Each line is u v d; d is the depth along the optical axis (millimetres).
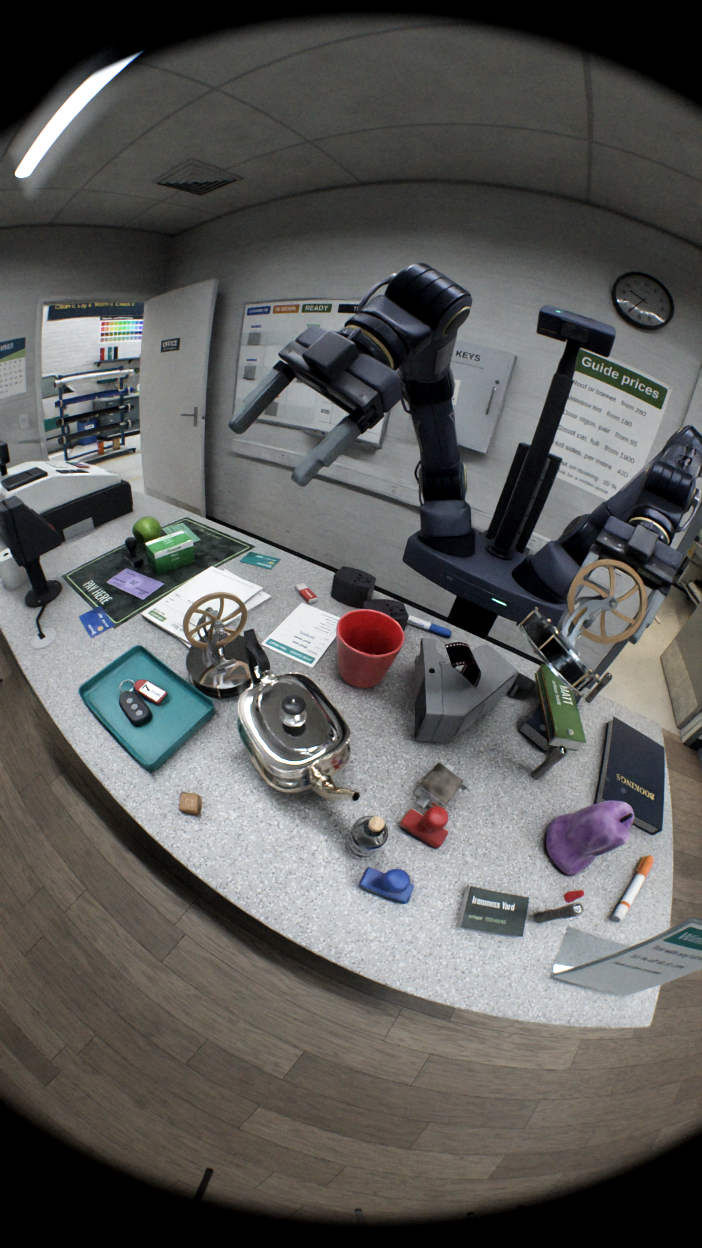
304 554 2450
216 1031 457
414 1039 535
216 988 589
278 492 2265
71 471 683
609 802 337
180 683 485
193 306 1508
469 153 468
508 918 290
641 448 1172
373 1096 332
